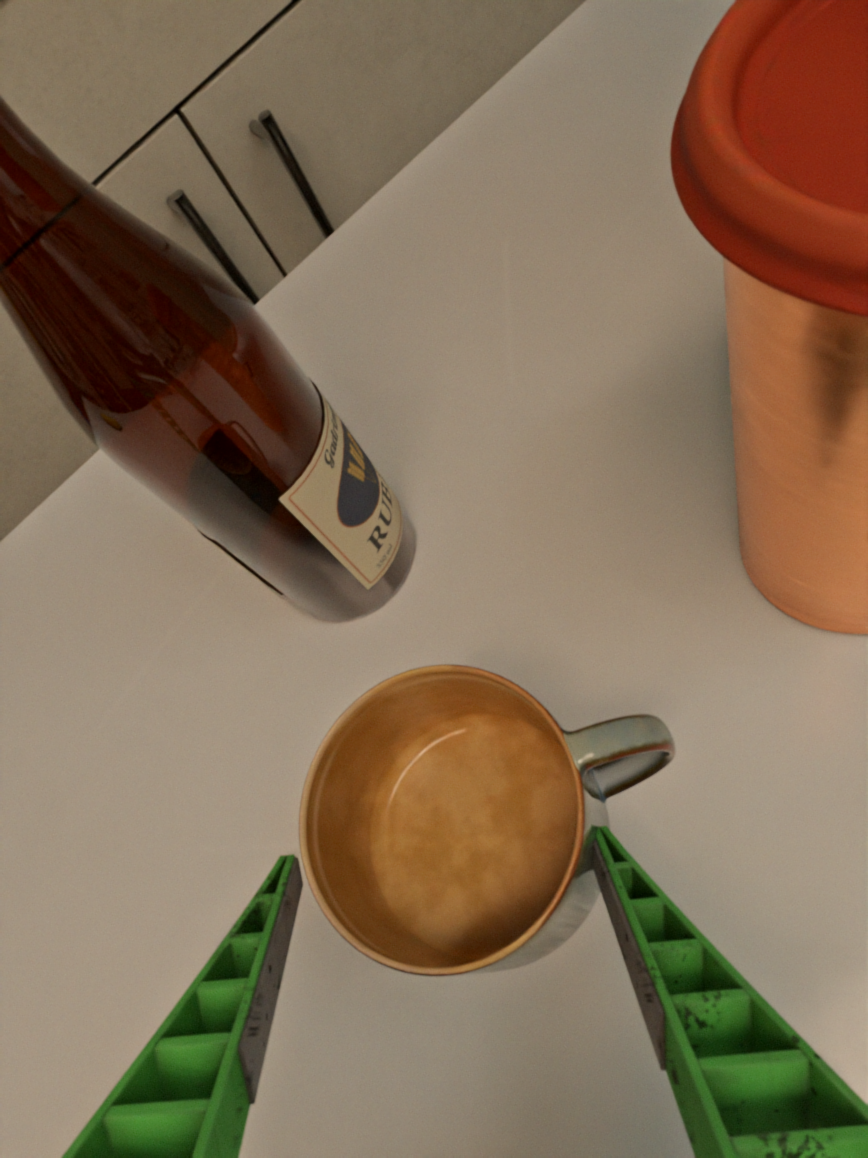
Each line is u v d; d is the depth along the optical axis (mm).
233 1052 138
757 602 241
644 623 251
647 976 147
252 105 604
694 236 313
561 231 341
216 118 593
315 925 247
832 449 145
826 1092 121
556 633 260
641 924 168
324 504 232
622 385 294
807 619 226
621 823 227
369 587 273
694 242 311
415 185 392
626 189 338
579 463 286
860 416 132
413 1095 216
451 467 307
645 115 354
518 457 297
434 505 302
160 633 324
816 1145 110
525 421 303
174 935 263
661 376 289
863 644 224
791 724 222
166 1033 145
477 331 333
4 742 330
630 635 251
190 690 306
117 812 293
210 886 266
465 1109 210
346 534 247
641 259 317
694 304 298
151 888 274
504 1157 202
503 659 263
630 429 284
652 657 245
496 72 724
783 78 123
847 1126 112
